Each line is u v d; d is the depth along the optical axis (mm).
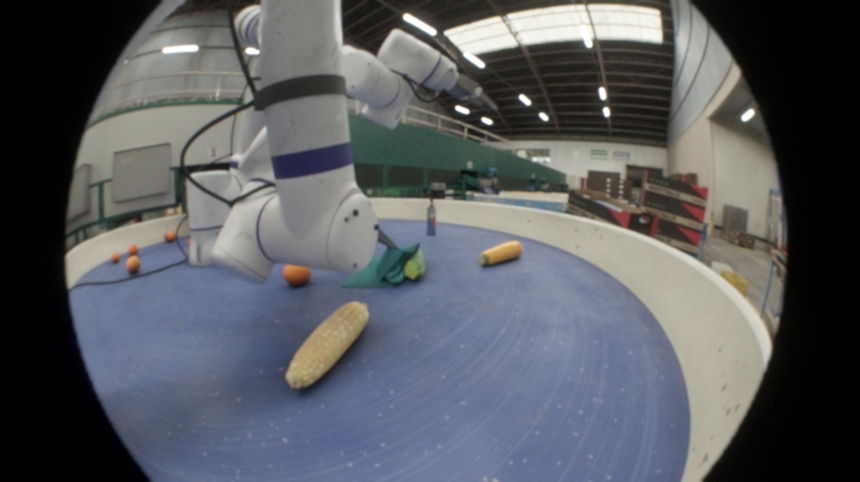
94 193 663
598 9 8665
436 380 290
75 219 490
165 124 1031
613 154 19301
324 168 270
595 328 382
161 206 1132
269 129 248
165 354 253
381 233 583
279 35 195
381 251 876
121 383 151
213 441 156
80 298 252
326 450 184
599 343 338
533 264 742
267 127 250
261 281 357
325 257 297
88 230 5171
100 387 100
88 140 454
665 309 366
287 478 146
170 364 238
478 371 304
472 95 693
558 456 172
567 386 262
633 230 1110
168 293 448
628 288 536
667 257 413
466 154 3636
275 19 186
